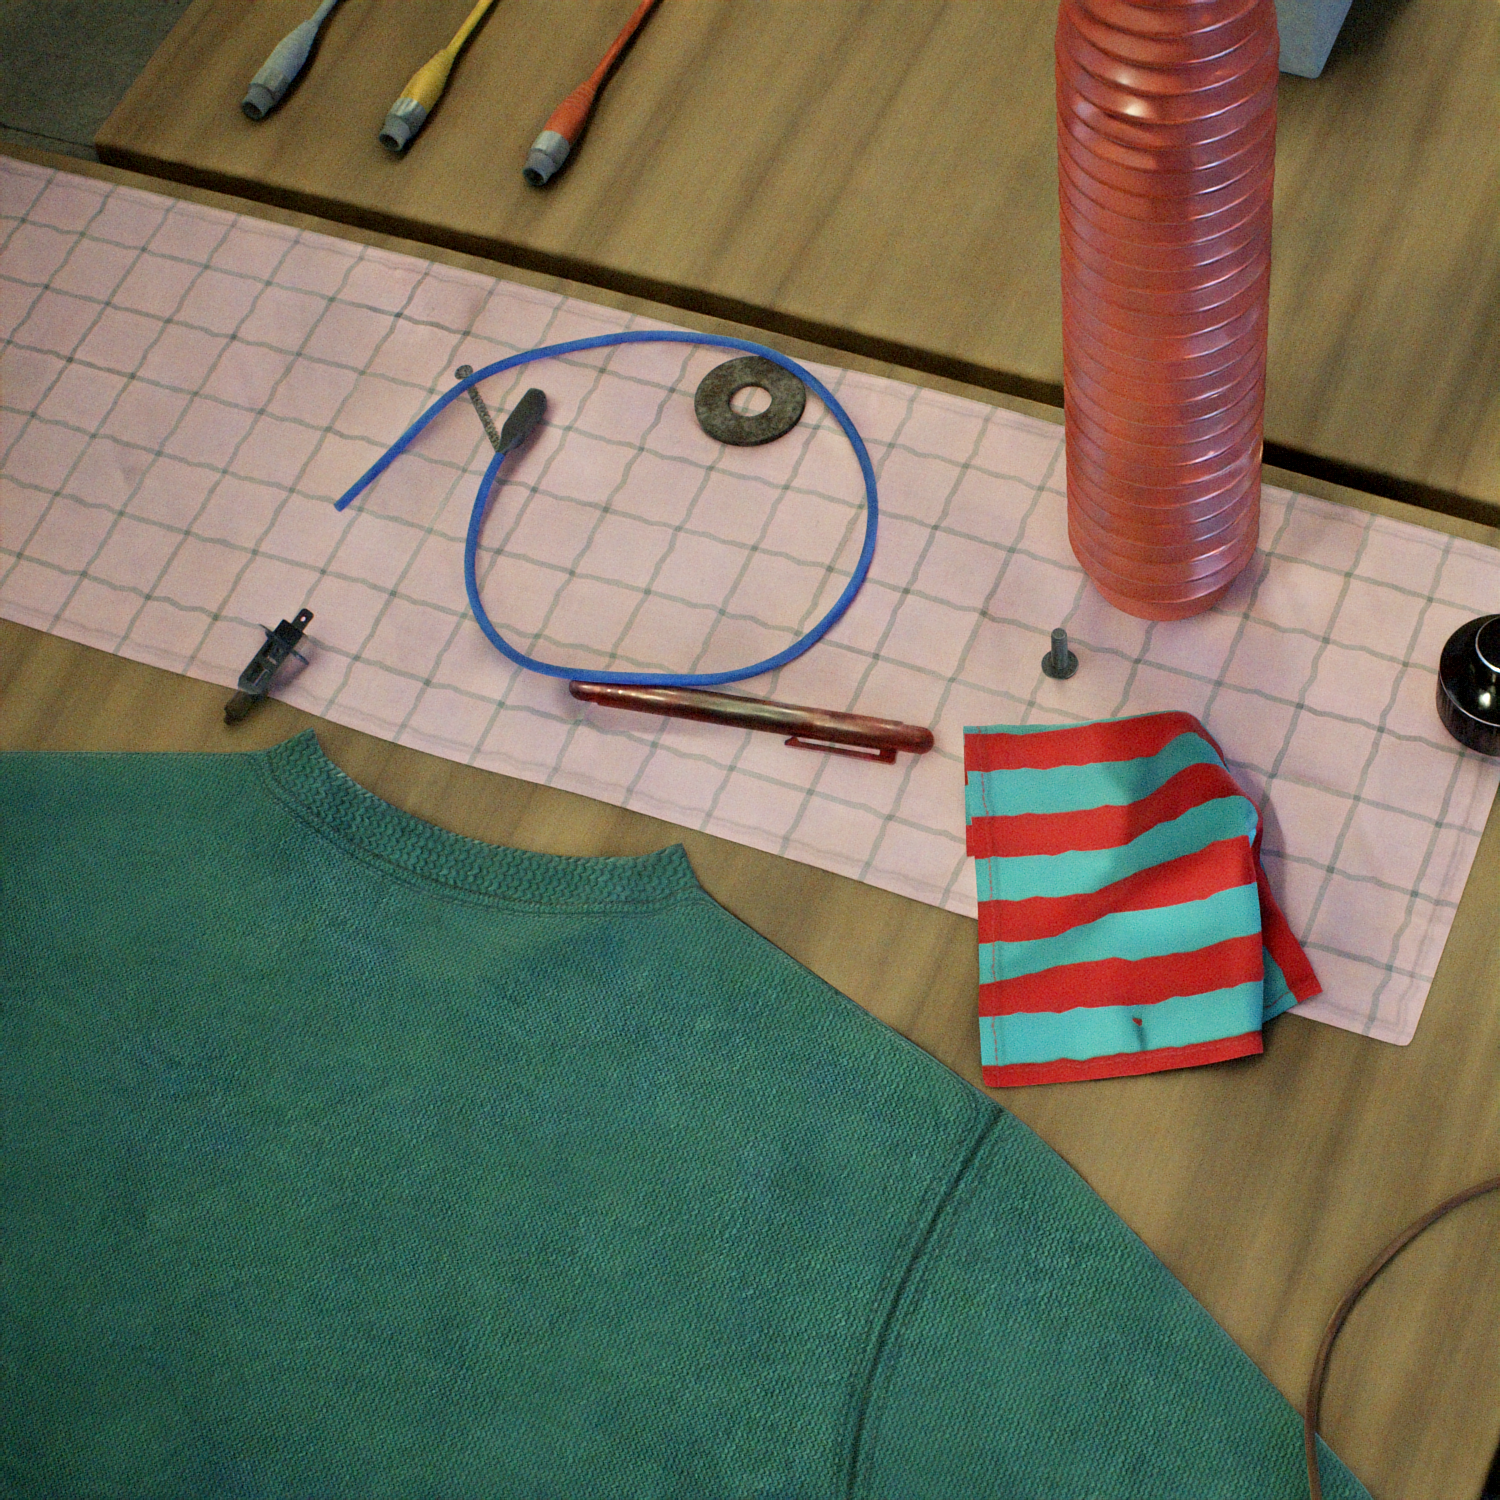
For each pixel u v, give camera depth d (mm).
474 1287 1105
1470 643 1210
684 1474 1068
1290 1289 1105
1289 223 1362
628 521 1283
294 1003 1165
